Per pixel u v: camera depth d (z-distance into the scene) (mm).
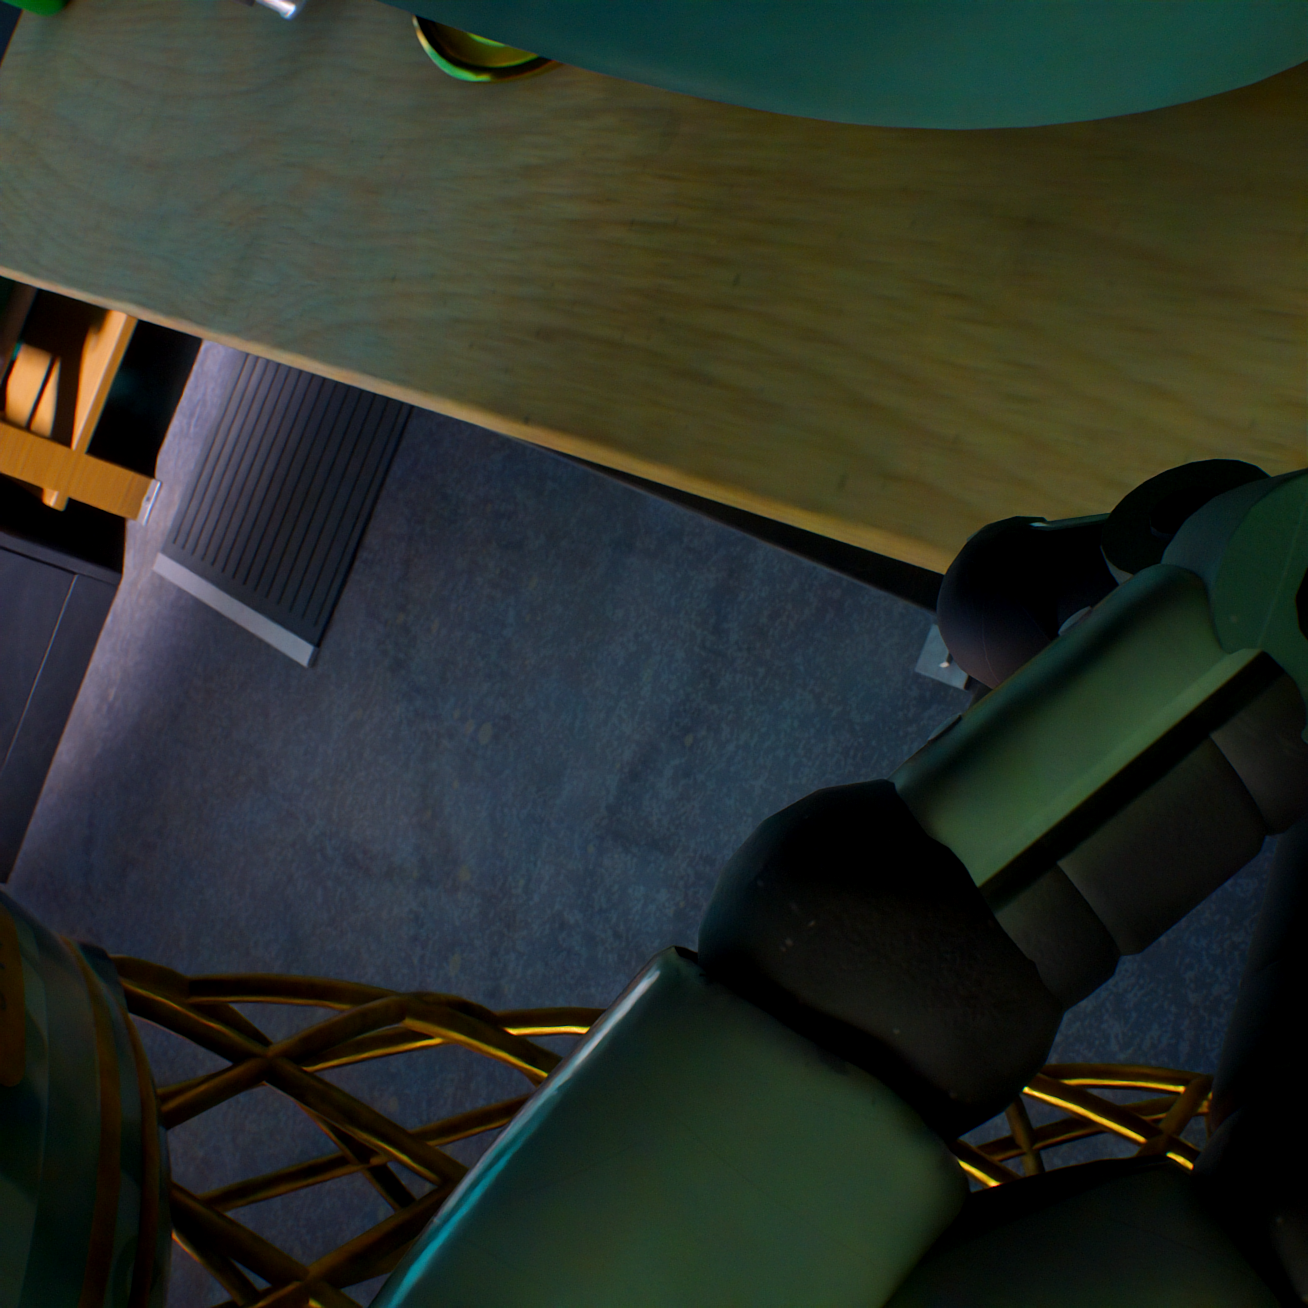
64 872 3014
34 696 3150
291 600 2657
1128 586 124
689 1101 115
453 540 2384
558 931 1995
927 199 522
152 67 1071
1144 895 119
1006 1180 739
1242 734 118
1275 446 411
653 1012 119
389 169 789
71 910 2952
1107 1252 113
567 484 2224
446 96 768
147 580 3088
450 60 758
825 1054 115
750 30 371
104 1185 560
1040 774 119
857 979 116
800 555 1576
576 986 1947
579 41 388
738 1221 112
